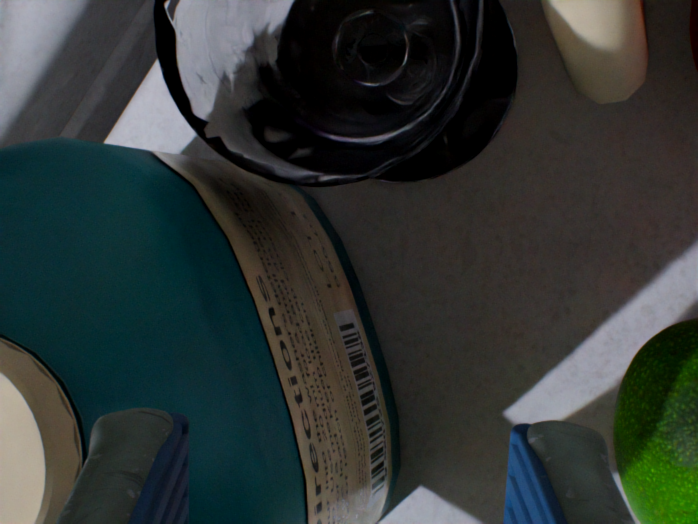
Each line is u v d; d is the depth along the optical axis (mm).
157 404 389
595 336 597
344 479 501
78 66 661
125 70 711
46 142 422
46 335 375
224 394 408
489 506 604
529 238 600
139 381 387
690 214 591
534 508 263
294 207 560
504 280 601
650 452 525
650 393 524
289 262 510
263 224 502
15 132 645
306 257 535
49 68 637
